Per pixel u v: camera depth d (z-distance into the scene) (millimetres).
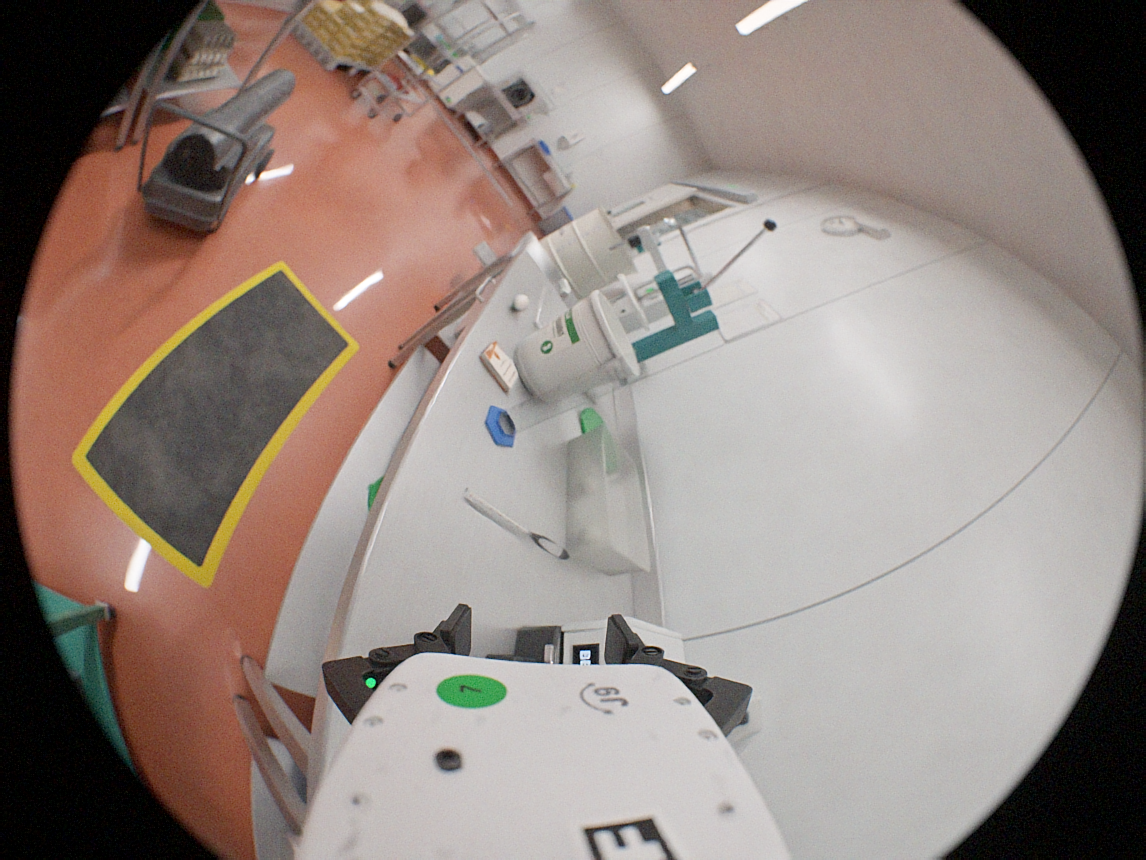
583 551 652
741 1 805
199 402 524
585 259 1888
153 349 362
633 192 5106
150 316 339
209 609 369
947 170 629
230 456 601
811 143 1822
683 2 1284
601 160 4666
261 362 774
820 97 1227
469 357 551
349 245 1300
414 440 377
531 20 2401
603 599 641
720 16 1179
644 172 4803
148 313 329
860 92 822
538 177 4907
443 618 303
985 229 589
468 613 143
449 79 2914
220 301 619
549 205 5320
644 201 4284
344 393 1117
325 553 654
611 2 2125
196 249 488
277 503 722
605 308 748
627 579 795
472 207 2948
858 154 1358
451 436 442
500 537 451
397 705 52
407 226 1822
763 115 2153
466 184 3021
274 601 576
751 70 1653
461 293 1785
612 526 842
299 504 797
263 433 736
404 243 1751
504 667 86
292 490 789
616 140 4371
